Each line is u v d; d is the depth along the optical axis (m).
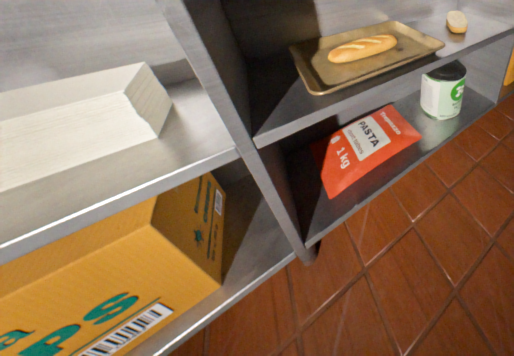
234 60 0.339
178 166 0.244
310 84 0.360
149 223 0.270
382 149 0.567
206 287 0.357
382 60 0.468
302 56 0.489
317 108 0.330
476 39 0.572
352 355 0.407
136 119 0.263
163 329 0.334
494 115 0.984
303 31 0.509
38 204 0.208
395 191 0.680
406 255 0.538
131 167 0.243
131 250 0.267
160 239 0.283
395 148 0.584
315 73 0.421
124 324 0.295
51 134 0.225
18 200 0.212
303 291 0.483
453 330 0.432
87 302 0.258
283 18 0.472
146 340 0.325
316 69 0.435
